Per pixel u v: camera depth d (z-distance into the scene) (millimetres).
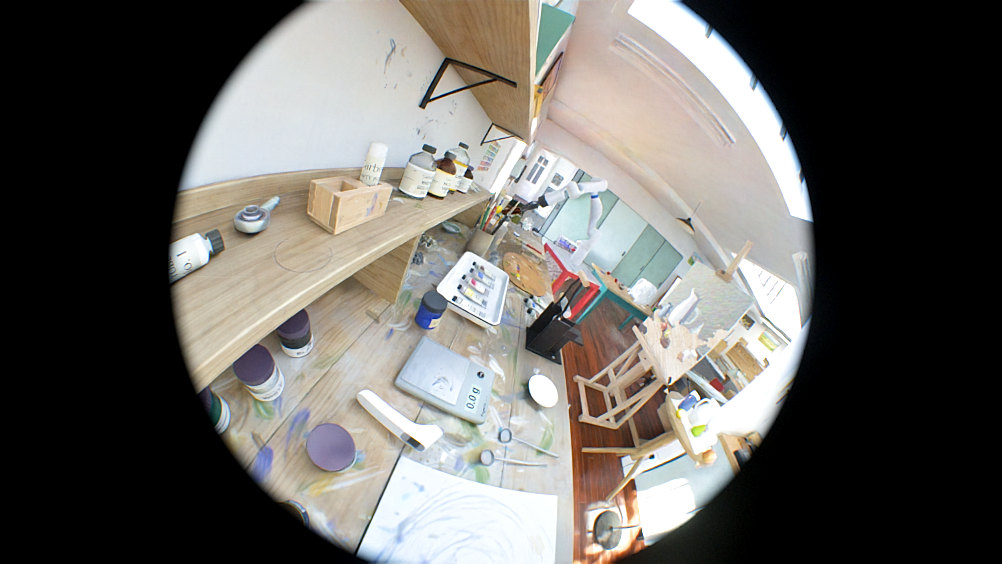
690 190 2110
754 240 1469
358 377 282
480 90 522
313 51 124
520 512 190
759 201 982
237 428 99
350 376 275
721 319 835
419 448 228
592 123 2477
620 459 1128
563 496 233
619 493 837
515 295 788
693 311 1085
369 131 329
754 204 1080
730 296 828
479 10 153
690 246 3862
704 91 686
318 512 89
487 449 276
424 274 614
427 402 306
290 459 122
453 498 185
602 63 1160
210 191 91
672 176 2218
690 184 1977
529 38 185
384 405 244
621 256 4412
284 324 208
